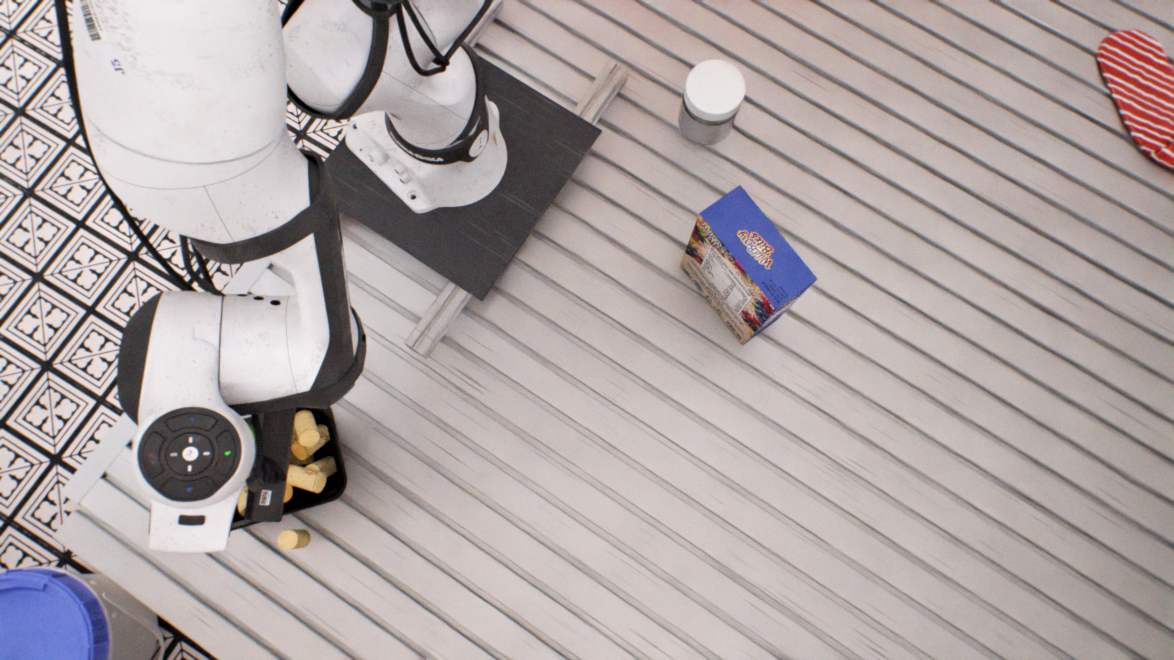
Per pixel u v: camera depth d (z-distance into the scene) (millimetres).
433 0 727
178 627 997
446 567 1026
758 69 1178
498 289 1109
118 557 1016
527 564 1015
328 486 1034
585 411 1060
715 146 1146
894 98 1164
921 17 1194
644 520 1029
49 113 1960
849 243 1114
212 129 447
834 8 1197
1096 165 1142
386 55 734
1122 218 1124
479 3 767
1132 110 1153
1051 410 1063
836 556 1031
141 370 624
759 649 994
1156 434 1056
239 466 612
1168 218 1124
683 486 1038
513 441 1050
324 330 644
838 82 1177
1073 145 1157
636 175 1136
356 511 1030
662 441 1063
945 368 1087
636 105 1169
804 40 1185
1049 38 1187
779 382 1070
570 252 1115
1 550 1731
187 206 486
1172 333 1087
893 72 1174
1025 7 1198
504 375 1082
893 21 1192
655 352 1090
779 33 1187
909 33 1188
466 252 1071
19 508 1750
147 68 414
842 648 1006
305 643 993
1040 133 1152
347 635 996
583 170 1137
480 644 1005
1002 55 1180
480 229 1078
